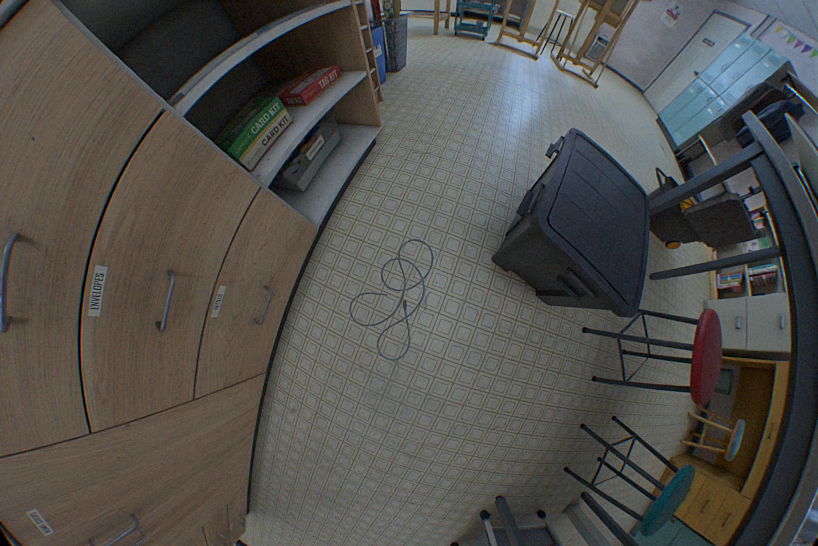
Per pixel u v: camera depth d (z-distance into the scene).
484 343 0.596
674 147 0.805
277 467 0.478
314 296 0.658
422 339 0.611
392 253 0.681
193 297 0.220
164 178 0.120
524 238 0.401
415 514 0.419
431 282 0.652
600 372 0.522
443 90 0.914
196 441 0.188
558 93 0.942
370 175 0.764
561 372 0.546
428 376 0.581
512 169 0.747
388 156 0.785
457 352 0.595
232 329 0.332
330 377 0.589
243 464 0.348
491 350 0.589
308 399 0.569
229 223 0.268
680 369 0.422
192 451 0.166
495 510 0.398
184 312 0.202
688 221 0.360
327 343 0.618
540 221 0.311
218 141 0.273
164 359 0.154
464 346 0.598
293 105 0.393
